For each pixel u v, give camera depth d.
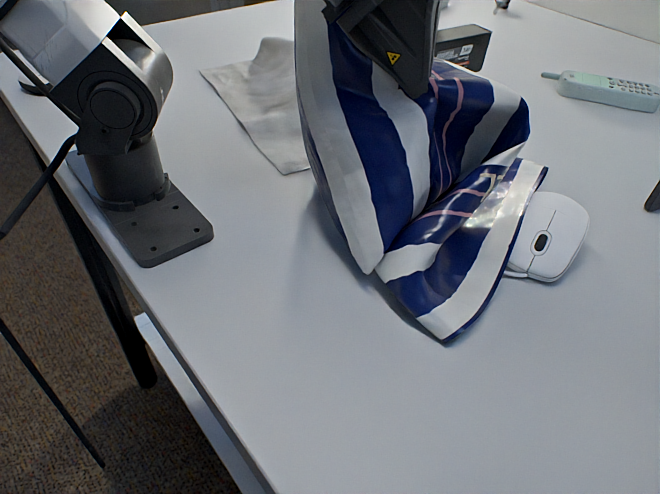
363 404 0.313
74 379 1.275
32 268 1.558
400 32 0.332
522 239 0.404
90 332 1.387
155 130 0.551
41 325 1.397
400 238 0.371
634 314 0.381
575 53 0.795
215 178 0.488
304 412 0.307
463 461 0.289
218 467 1.127
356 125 0.363
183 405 1.236
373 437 0.297
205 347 0.339
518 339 0.357
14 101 0.585
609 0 0.881
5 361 1.305
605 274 0.413
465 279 0.389
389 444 0.294
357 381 0.325
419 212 0.389
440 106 0.371
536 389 0.327
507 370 0.337
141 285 0.379
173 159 0.510
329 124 0.371
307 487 0.273
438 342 0.352
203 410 0.982
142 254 0.389
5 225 0.398
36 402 1.223
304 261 0.407
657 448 0.300
